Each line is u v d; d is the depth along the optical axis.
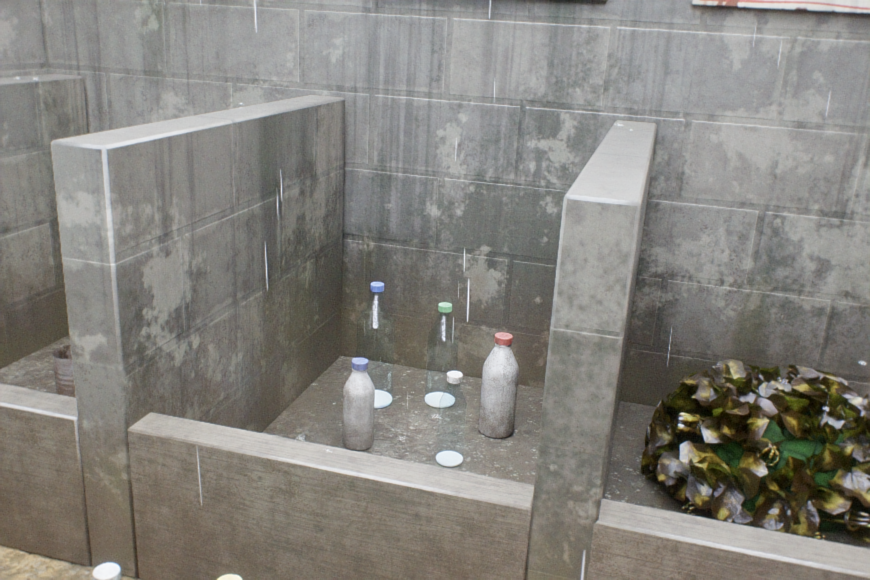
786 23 1.837
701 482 1.647
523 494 1.269
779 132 1.908
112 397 1.387
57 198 1.297
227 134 1.594
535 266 2.162
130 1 2.247
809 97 1.869
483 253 2.190
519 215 2.133
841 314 1.991
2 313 2.164
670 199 2.018
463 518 1.271
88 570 1.520
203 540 1.427
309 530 1.358
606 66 1.967
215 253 1.611
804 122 1.887
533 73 2.017
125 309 1.352
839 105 1.858
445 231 2.200
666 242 2.052
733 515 1.626
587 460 1.185
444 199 2.174
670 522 1.218
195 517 1.416
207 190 1.551
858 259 1.943
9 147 2.111
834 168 1.899
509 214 2.139
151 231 1.394
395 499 1.294
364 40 2.105
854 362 2.016
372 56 2.112
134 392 1.409
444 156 2.140
